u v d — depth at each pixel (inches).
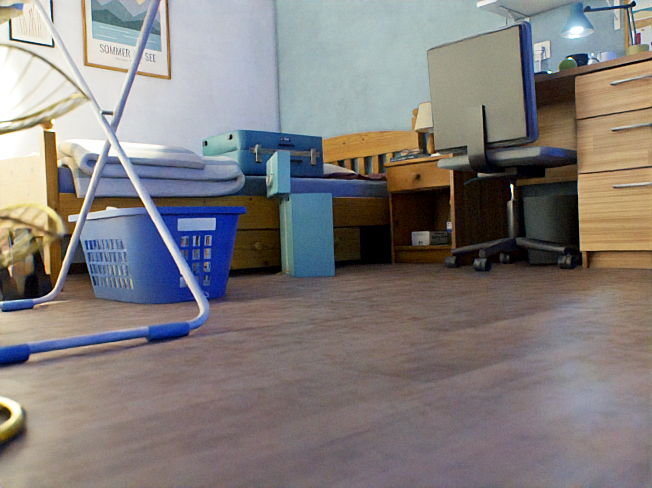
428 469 17.79
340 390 27.06
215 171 105.05
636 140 89.72
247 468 18.40
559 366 30.12
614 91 91.62
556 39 121.96
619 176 91.53
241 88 173.02
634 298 55.91
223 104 169.06
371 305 58.10
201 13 165.04
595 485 16.35
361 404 24.72
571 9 103.60
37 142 137.33
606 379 27.34
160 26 156.86
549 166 105.91
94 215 70.67
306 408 24.47
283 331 44.34
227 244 71.01
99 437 21.95
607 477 16.84
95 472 18.64
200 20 164.80
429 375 29.20
